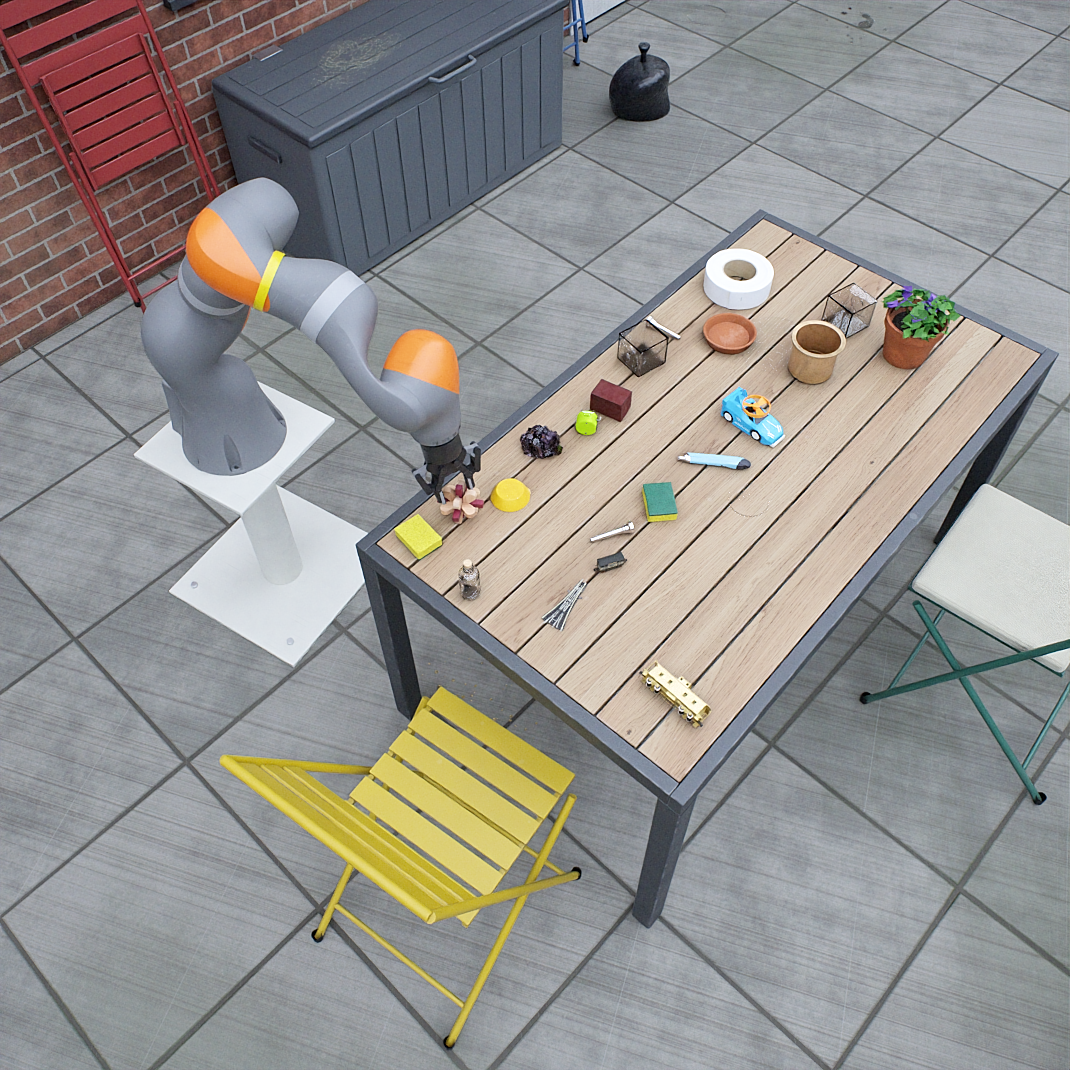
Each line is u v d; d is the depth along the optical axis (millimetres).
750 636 1899
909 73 4351
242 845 2420
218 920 2319
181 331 2057
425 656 2715
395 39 3439
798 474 2127
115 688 2674
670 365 2323
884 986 2210
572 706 1820
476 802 1998
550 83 3800
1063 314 3451
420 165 3530
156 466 2382
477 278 3617
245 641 2752
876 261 3631
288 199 1789
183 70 3302
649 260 3658
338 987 2229
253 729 2599
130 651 2741
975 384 2270
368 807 1996
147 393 3311
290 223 1789
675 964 2244
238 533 2953
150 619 2799
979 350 2333
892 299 2240
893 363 2301
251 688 2668
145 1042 2172
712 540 2031
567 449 2179
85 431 3217
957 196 3844
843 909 2307
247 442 2327
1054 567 2258
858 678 2652
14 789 2513
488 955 2263
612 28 4619
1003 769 2498
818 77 4349
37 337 3445
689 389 2278
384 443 3165
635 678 1851
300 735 2586
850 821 2427
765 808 2449
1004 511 2352
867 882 2341
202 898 2349
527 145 3901
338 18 3534
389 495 3041
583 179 3950
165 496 3054
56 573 2895
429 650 2726
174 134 3266
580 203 3861
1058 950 2248
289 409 2482
